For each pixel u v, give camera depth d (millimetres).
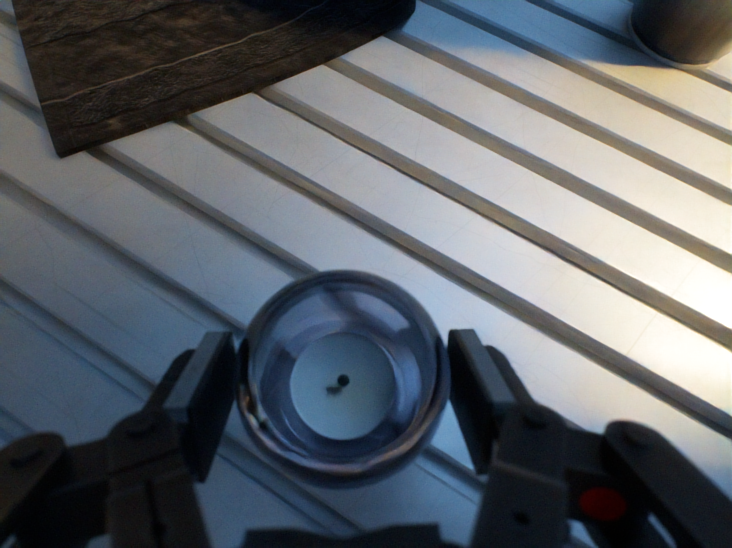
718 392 194
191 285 201
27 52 240
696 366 198
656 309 220
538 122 245
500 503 66
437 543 67
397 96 255
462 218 220
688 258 218
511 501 66
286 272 218
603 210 226
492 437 99
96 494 82
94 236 220
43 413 178
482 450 103
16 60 243
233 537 165
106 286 198
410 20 270
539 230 221
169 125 232
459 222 219
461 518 171
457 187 228
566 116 252
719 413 192
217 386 113
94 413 179
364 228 229
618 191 231
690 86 261
